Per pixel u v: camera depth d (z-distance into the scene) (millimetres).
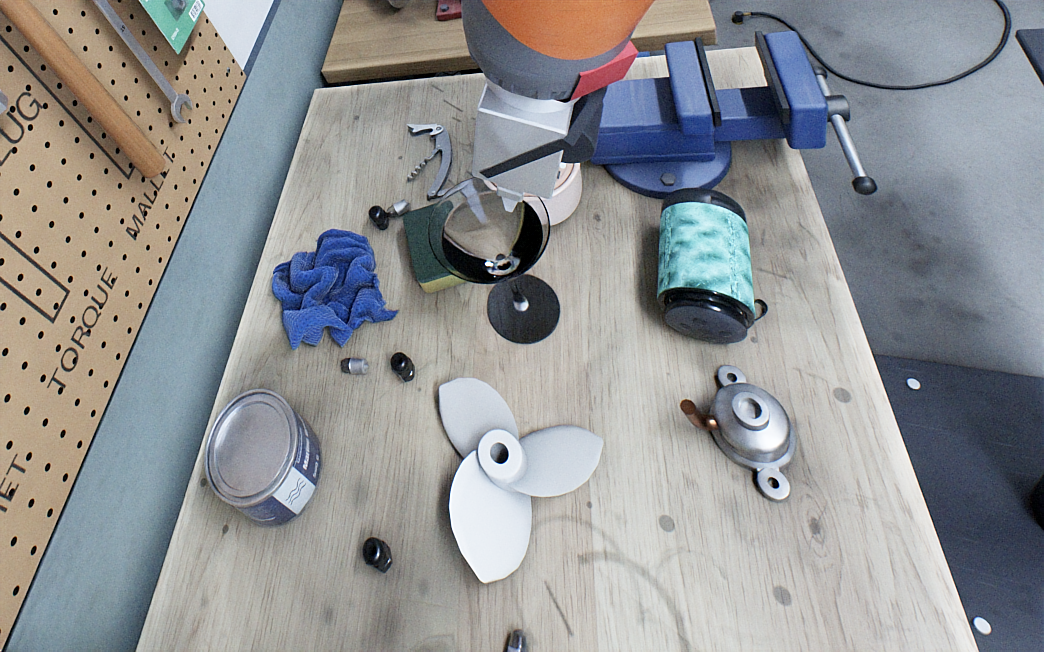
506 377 672
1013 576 1005
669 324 626
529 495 583
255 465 639
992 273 1301
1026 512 1048
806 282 633
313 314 744
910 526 490
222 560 647
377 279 778
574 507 573
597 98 434
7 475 524
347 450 679
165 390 727
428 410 677
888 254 1392
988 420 1141
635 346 648
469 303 745
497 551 554
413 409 684
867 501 508
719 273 599
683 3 954
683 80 707
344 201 923
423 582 575
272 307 840
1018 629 967
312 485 655
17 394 543
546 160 454
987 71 1597
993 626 978
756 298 639
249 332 825
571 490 549
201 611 622
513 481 571
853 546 493
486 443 590
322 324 736
